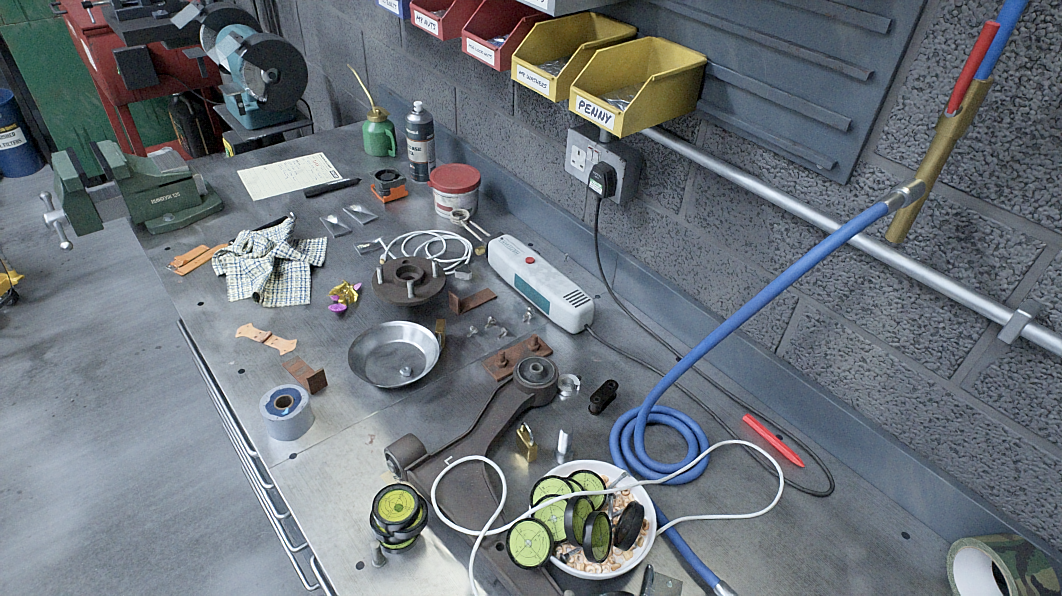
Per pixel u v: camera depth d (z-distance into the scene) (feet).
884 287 2.703
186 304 3.827
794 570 2.731
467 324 3.803
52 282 8.345
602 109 2.778
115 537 5.757
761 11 2.609
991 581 2.677
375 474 3.000
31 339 7.557
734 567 2.730
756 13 2.630
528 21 3.205
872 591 2.675
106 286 8.332
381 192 4.737
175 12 6.460
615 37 3.021
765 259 3.141
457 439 3.003
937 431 2.768
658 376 3.553
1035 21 1.959
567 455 3.047
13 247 8.864
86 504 5.988
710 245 3.388
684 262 3.591
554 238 4.408
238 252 4.061
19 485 6.104
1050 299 2.224
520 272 3.906
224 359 3.506
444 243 4.363
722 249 3.348
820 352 3.098
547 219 4.385
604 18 3.230
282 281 3.985
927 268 2.440
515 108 4.304
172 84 7.753
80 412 6.787
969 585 2.661
